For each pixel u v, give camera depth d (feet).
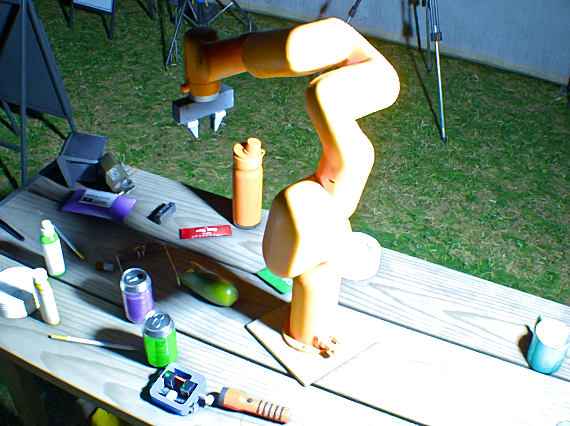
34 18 8.664
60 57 13.721
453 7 13.655
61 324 4.631
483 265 8.987
